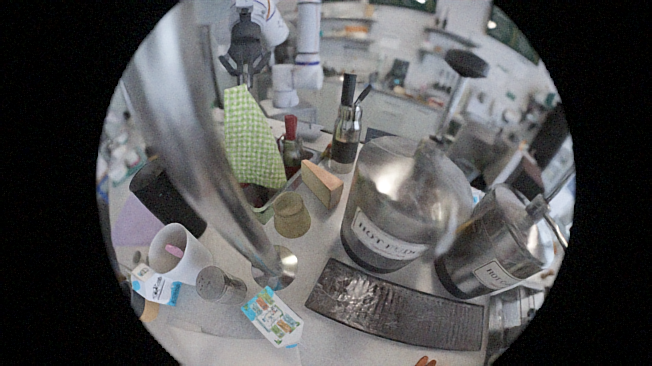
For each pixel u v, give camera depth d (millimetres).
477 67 87
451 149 1775
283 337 153
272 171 408
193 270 193
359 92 1814
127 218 248
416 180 177
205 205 92
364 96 365
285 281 265
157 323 119
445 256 270
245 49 245
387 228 179
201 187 82
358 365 161
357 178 207
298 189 449
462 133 1531
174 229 214
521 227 133
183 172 69
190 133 62
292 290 257
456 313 210
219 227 114
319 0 492
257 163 383
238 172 375
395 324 210
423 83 1797
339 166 485
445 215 88
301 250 322
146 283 120
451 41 1263
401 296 250
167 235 204
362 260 272
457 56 94
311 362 161
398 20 1380
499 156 1708
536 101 926
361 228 223
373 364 161
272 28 316
